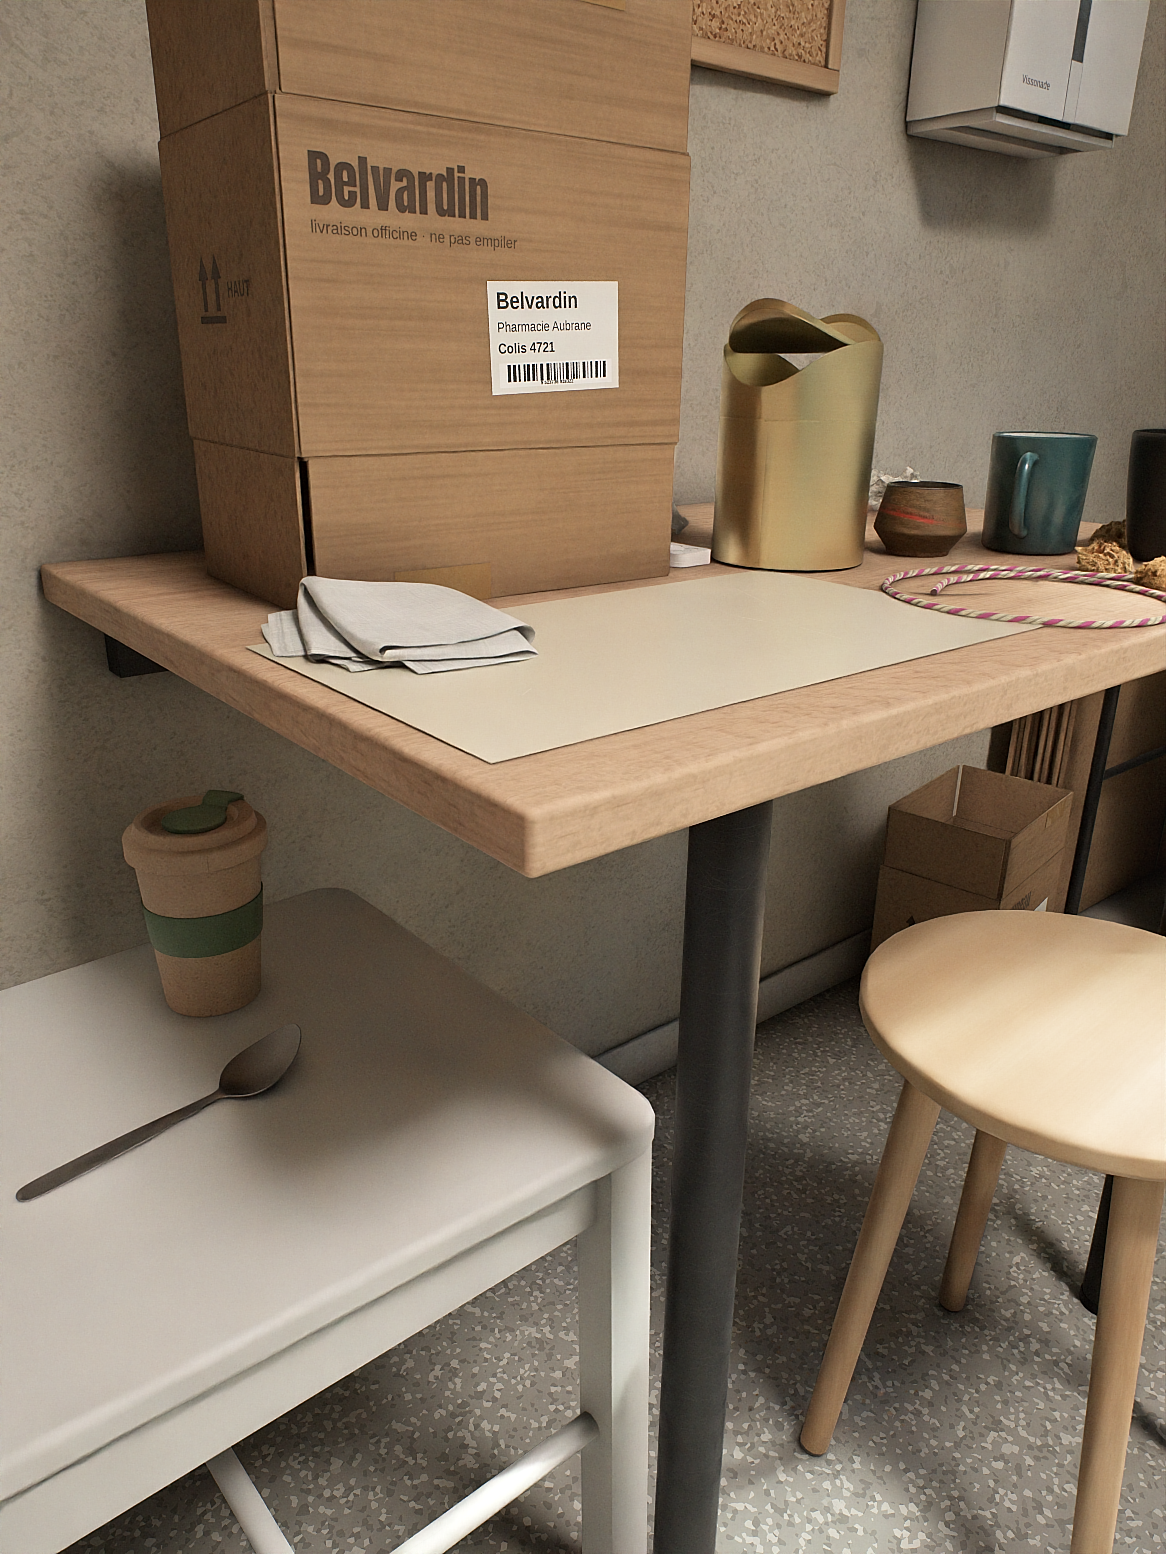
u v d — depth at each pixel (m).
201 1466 0.967
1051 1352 1.090
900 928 1.556
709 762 0.454
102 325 0.829
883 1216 0.889
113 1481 0.525
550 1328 1.107
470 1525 0.714
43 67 0.763
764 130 1.171
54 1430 0.492
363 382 0.652
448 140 0.641
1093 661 0.637
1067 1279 1.177
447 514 0.710
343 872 1.099
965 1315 1.130
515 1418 1.013
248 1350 0.541
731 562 0.873
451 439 0.696
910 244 1.363
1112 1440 0.778
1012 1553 0.908
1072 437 0.904
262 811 1.024
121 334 0.839
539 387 0.722
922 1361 1.078
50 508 0.841
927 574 0.850
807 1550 0.907
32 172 0.776
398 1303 0.616
